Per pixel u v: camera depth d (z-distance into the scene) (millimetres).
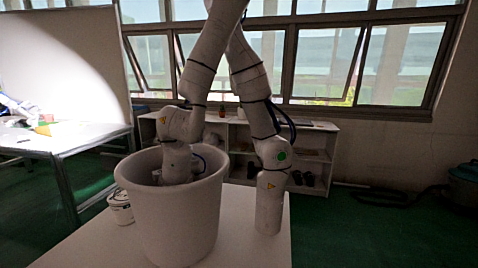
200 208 474
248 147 2338
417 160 2134
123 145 2448
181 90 413
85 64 1960
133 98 2802
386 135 2135
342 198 2081
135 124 2485
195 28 2355
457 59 1813
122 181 429
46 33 1954
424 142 2069
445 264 1358
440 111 1957
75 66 1993
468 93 1866
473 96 1863
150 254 517
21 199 2009
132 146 2057
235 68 485
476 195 1774
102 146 2529
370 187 2234
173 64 2529
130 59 2817
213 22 395
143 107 2629
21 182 2321
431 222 1750
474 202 1793
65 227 1647
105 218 709
